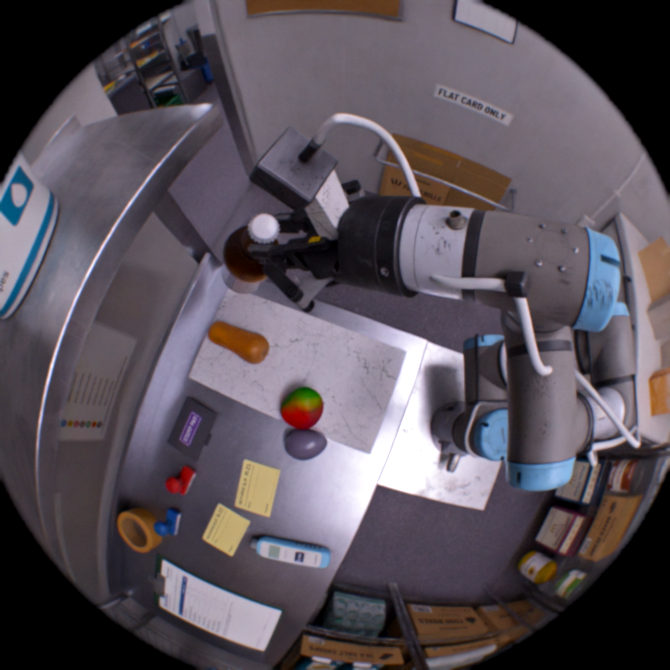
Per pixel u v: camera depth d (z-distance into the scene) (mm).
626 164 548
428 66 740
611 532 498
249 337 527
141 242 399
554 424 164
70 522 299
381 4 487
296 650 553
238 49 831
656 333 601
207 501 496
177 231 476
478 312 1533
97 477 405
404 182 1373
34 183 95
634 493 640
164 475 508
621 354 232
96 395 385
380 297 1560
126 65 1259
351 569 1187
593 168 734
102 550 394
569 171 847
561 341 177
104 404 410
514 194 1136
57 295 116
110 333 392
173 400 550
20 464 88
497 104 767
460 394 621
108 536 404
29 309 115
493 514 1238
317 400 481
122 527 427
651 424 532
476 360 457
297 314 593
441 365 639
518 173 1037
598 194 831
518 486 176
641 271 692
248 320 591
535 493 1250
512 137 878
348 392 552
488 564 1146
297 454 475
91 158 149
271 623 408
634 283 684
